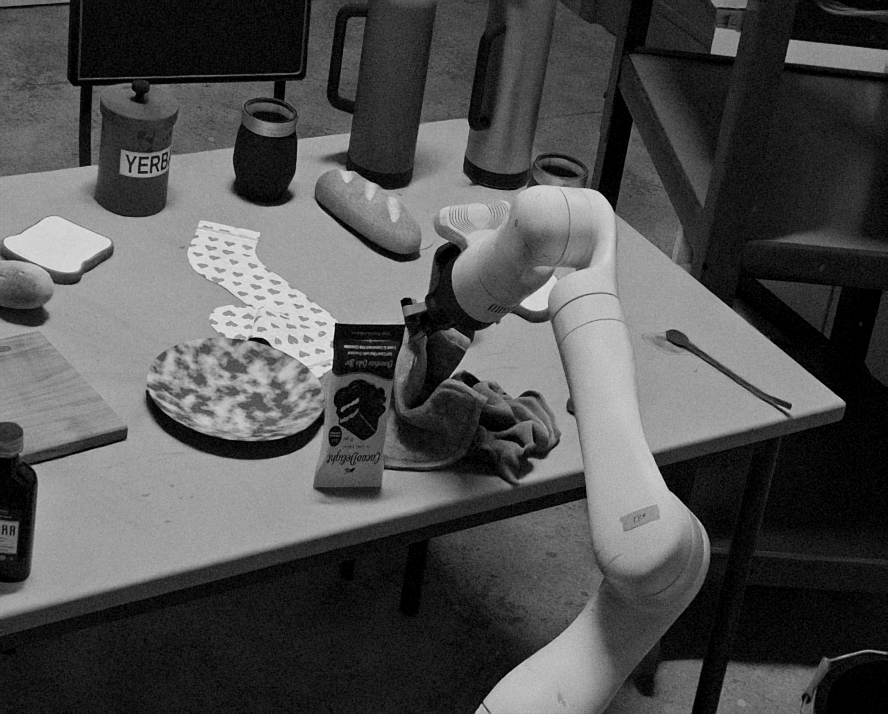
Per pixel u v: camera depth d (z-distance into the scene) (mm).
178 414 2329
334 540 2231
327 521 2236
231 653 3278
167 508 2207
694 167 3323
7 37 4996
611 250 2070
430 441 2382
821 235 3197
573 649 1957
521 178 2972
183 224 2721
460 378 2448
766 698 3418
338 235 2770
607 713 3315
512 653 3398
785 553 3379
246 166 2779
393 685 3281
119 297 2543
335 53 2858
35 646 3214
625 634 1959
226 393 2398
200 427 2315
